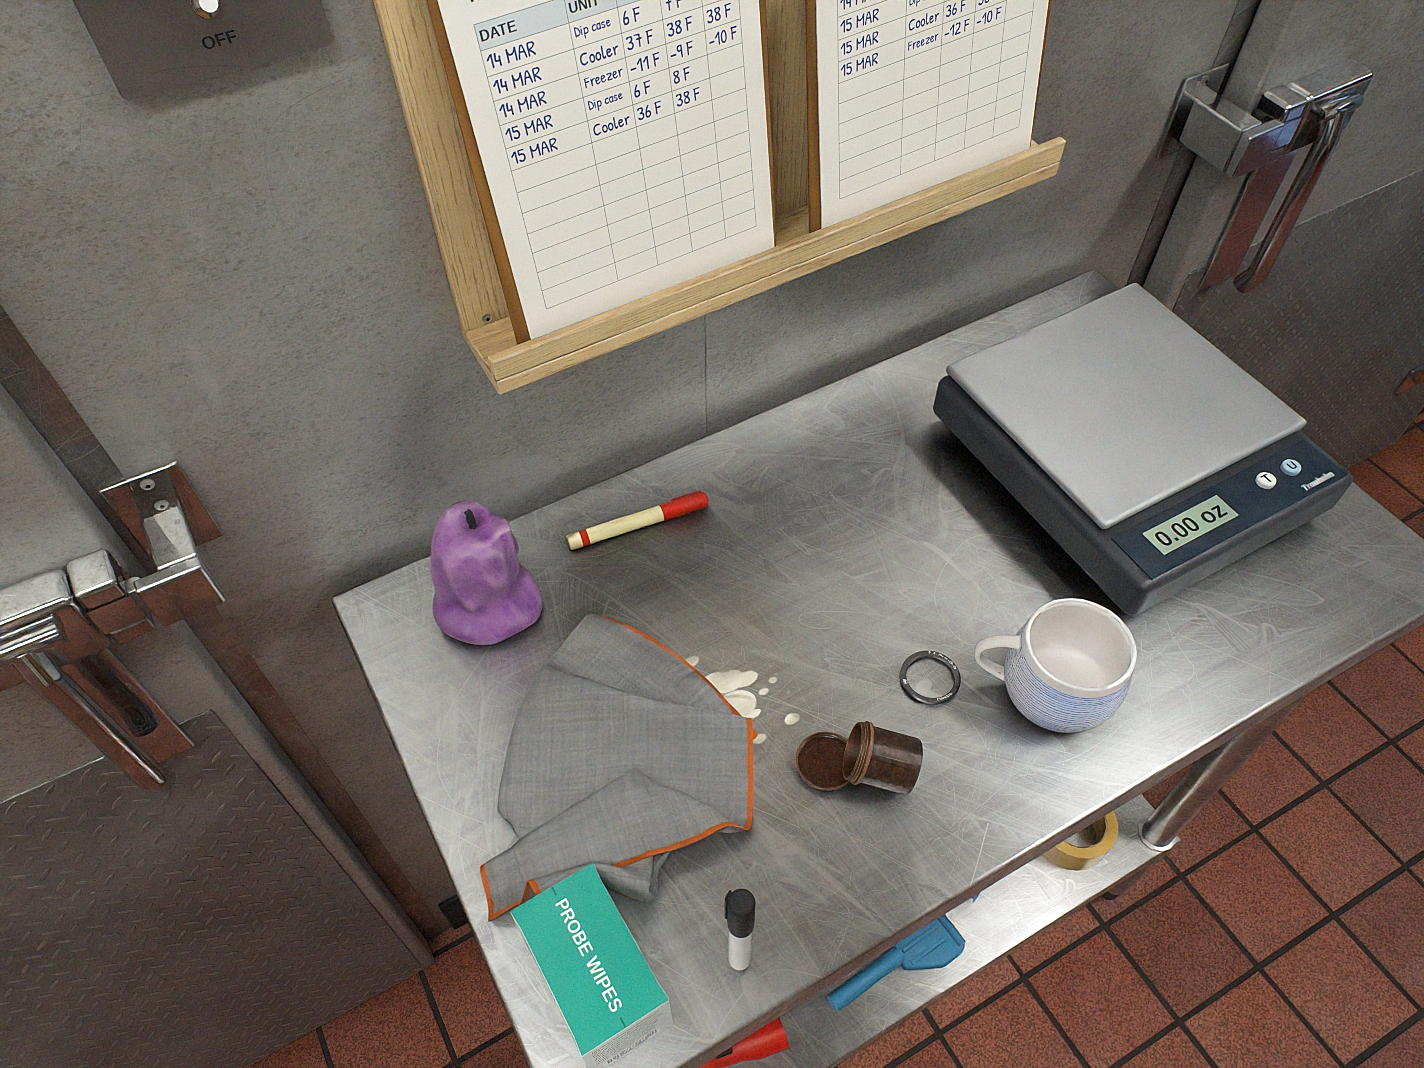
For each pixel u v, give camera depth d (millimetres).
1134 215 1217
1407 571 979
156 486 804
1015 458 986
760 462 1063
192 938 1219
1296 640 938
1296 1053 1577
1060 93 1006
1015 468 988
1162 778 893
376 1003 1626
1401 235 1502
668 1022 750
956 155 905
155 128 631
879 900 808
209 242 696
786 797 857
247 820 1105
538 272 775
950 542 1003
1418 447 2248
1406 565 983
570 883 753
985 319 1180
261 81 642
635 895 779
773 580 980
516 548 915
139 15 577
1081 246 1208
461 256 784
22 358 688
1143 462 956
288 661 1032
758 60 759
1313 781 1820
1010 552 996
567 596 972
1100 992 1625
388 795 1305
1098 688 822
